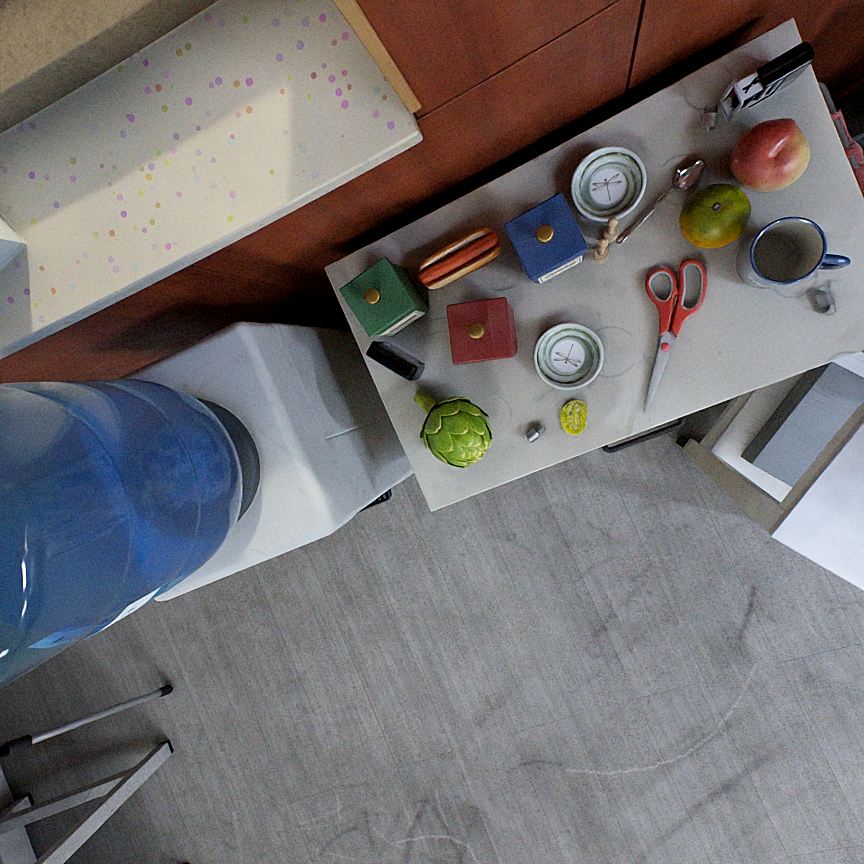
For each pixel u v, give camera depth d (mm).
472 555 1888
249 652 2075
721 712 1787
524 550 1854
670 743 1824
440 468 1033
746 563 1733
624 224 938
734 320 921
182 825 2184
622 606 1812
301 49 737
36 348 975
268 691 2074
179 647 2125
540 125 922
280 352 1002
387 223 1051
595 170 930
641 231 934
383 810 2029
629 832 1874
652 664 1812
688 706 1803
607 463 1779
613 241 942
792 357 911
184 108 774
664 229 928
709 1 789
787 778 1771
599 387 968
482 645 1910
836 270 890
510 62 711
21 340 854
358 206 924
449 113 761
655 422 957
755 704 1767
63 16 738
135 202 799
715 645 1772
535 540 1844
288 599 2028
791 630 1728
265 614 2050
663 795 1843
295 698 2056
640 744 1842
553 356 969
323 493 945
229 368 939
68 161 812
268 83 749
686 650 1789
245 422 943
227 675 2099
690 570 1764
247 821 2133
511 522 1853
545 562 1844
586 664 1850
